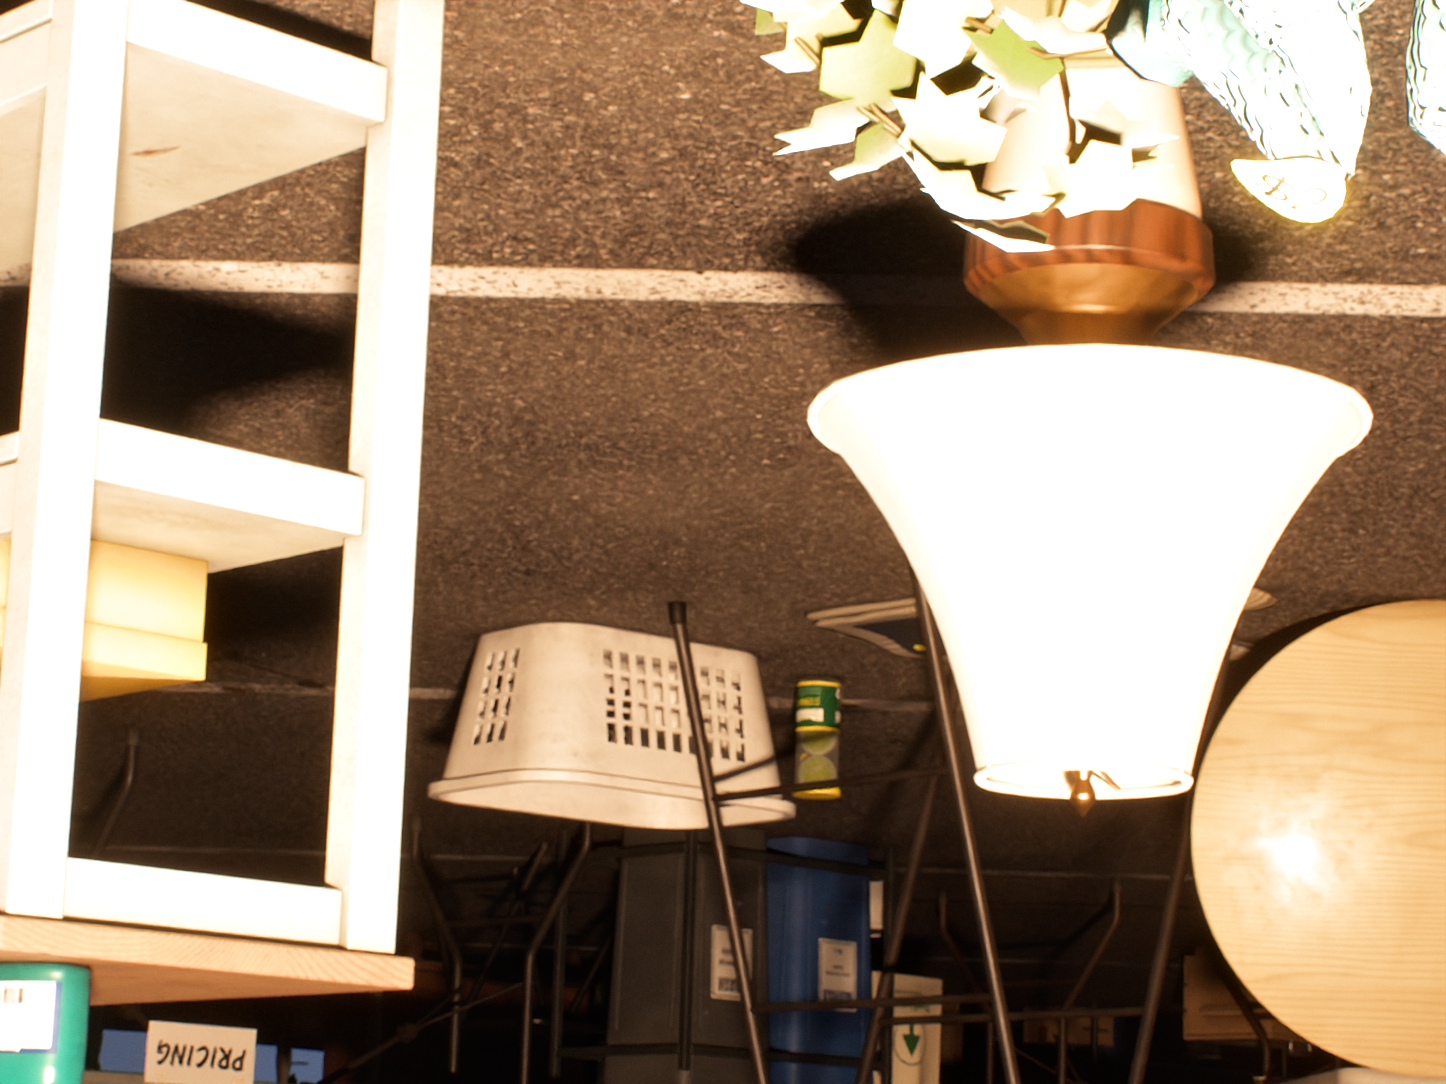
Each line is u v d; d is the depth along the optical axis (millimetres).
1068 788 2321
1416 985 4928
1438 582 4845
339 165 3112
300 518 2483
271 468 2470
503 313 3594
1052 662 2184
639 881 7943
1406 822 4943
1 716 2303
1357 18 619
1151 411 2137
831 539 4689
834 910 8136
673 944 7810
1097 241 2237
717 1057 7786
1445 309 3461
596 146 3033
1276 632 5273
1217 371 2133
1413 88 634
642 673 5803
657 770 5396
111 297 3582
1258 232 3222
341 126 2633
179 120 2632
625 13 2702
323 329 3682
